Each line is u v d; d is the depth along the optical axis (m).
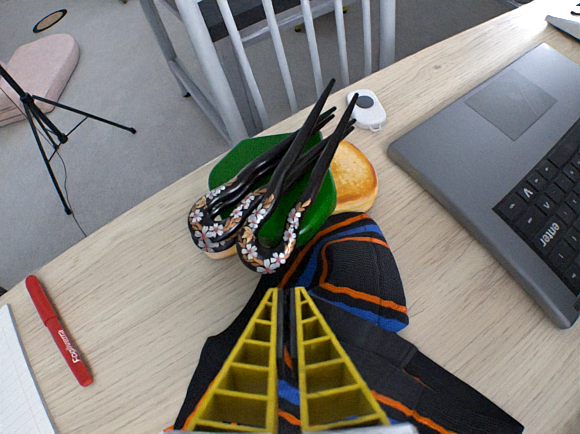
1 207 1.331
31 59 1.820
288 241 0.202
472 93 0.301
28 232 1.232
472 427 0.173
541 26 0.379
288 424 0.139
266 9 0.436
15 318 0.258
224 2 0.395
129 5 2.176
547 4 0.409
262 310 0.105
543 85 0.299
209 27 0.498
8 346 0.240
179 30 1.829
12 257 1.180
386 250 0.231
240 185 0.217
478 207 0.242
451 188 0.253
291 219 0.204
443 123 0.286
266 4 0.429
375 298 0.211
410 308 0.227
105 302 0.257
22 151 1.504
